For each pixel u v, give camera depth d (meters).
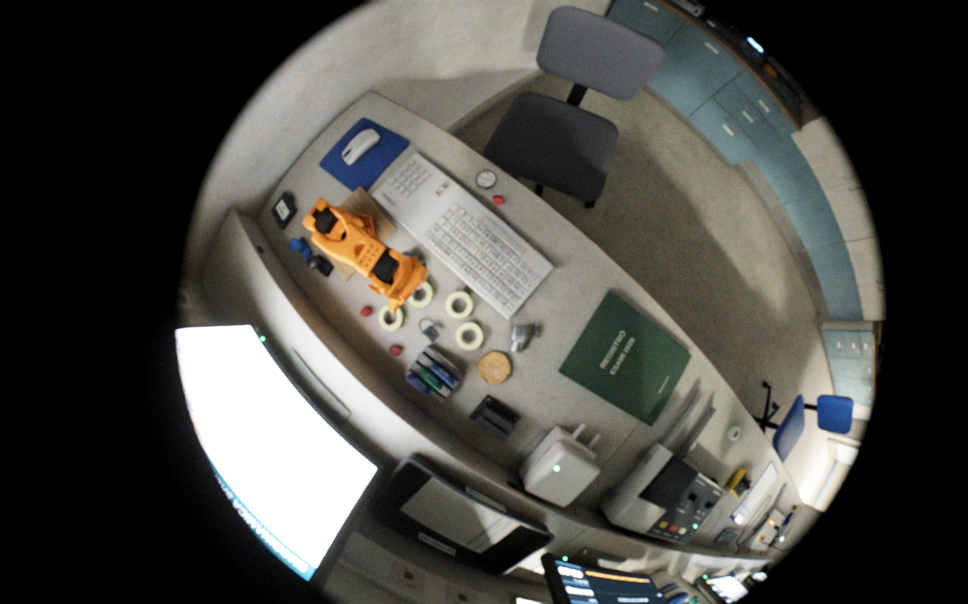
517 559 0.447
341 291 0.569
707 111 1.297
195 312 0.304
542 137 0.941
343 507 0.244
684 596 0.384
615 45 0.575
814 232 1.328
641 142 1.524
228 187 0.337
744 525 0.794
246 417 0.206
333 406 0.426
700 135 1.601
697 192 1.583
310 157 0.541
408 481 0.451
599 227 1.463
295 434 0.282
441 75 0.816
